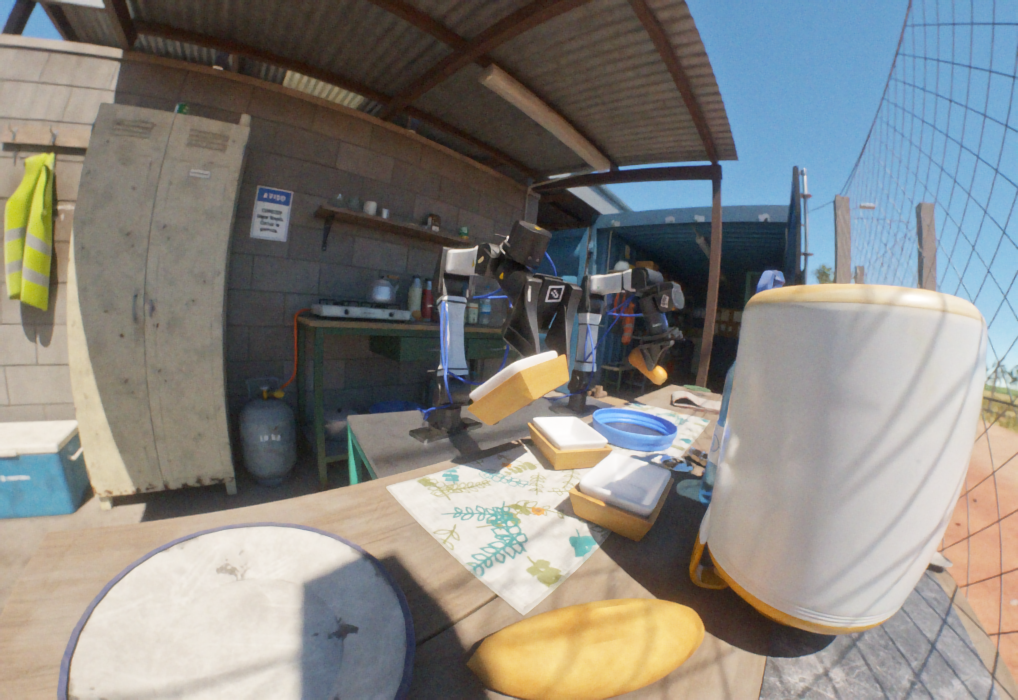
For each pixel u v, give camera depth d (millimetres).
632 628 144
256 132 1262
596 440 475
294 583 182
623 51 1090
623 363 4622
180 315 948
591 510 314
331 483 1500
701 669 138
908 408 92
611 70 1237
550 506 355
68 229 664
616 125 1762
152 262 827
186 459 998
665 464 478
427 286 2127
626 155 2123
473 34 1129
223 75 1016
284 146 1396
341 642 146
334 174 1651
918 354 89
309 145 1497
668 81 1211
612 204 4148
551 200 4409
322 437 1381
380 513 303
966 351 73
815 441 131
